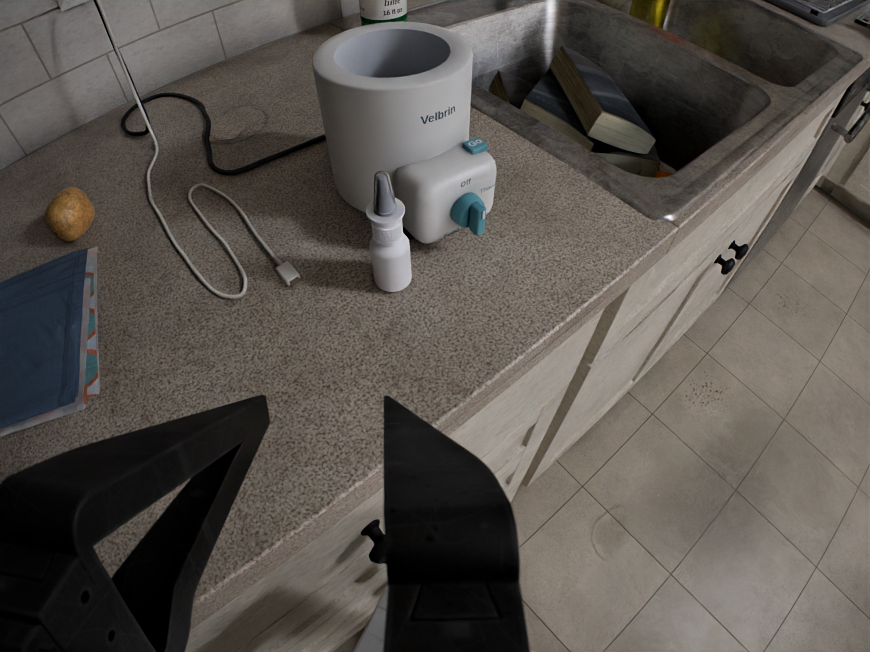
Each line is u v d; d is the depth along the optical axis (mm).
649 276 518
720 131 686
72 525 66
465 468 86
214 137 515
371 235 419
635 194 447
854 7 870
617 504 1163
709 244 681
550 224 426
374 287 386
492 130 511
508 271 394
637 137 627
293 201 446
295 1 637
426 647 58
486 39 732
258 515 284
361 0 609
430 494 76
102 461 83
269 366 345
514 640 58
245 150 497
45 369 333
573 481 1201
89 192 468
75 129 549
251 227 422
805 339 1438
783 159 752
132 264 405
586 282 388
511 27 747
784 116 551
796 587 1012
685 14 943
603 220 430
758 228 1105
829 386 1335
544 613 1023
